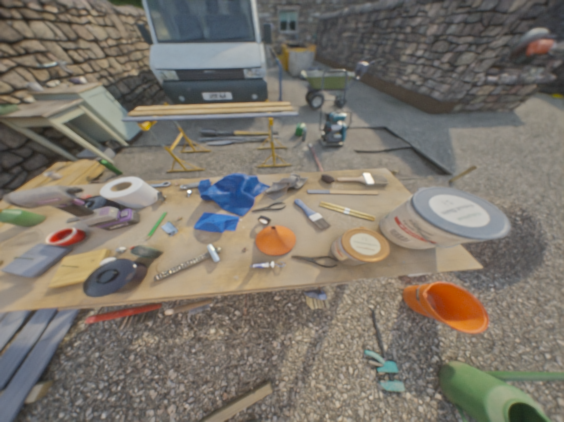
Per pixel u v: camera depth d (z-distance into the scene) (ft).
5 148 5.344
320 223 1.904
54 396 2.583
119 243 1.786
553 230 4.659
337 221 1.975
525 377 2.359
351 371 2.739
